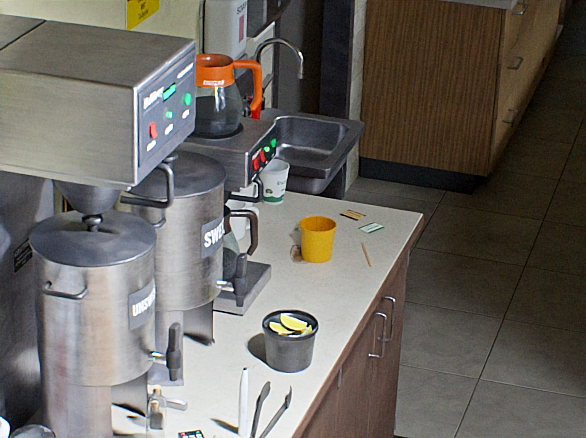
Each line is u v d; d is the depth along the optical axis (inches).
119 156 105.91
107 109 104.67
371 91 254.98
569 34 341.00
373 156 259.77
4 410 120.38
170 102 109.97
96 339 115.08
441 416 193.30
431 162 256.83
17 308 119.94
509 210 251.97
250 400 129.99
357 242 158.97
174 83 110.07
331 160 182.73
